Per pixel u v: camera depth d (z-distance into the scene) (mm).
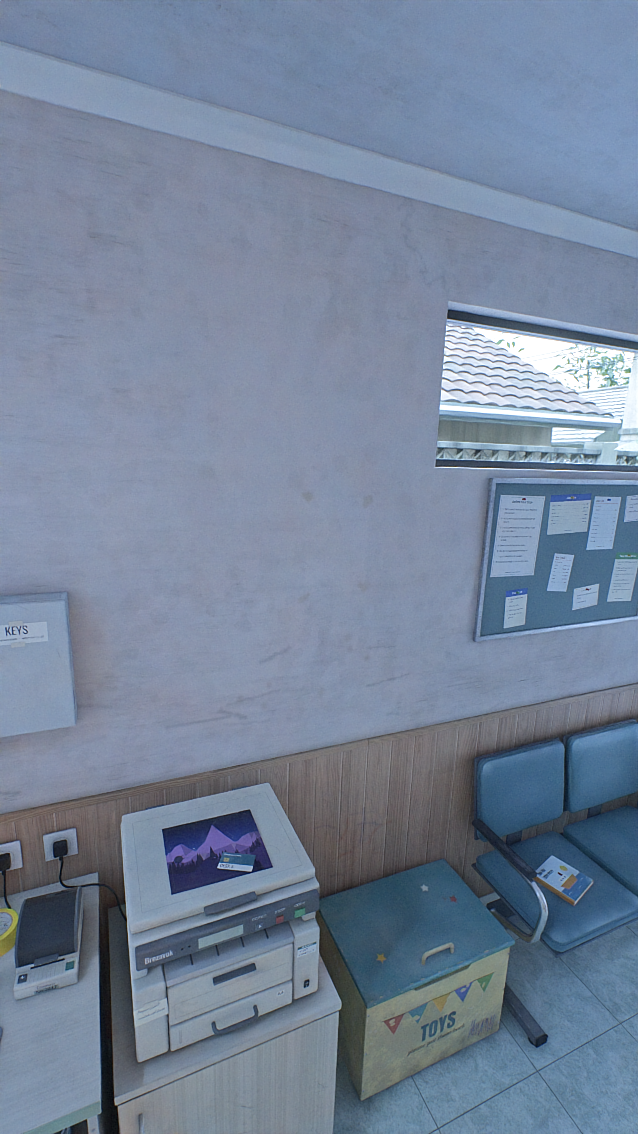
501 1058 1734
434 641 1844
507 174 1419
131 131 1167
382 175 1391
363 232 1423
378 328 1501
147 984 1115
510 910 1906
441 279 1545
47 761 1404
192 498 1401
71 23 963
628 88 1086
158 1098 1137
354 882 1940
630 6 894
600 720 2311
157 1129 1156
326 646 1672
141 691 1464
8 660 1228
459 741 1992
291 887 1234
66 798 1447
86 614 1360
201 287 1294
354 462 1566
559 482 1886
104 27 970
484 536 1819
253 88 1118
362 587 1676
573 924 1743
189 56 1034
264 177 1295
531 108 1155
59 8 931
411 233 1477
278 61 1040
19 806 1402
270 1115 1288
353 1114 1574
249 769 1647
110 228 1192
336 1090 1633
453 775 2023
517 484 1819
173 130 1192
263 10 923
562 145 1284
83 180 1153
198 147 1225
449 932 1724
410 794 1955
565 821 2375
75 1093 991
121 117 1149
